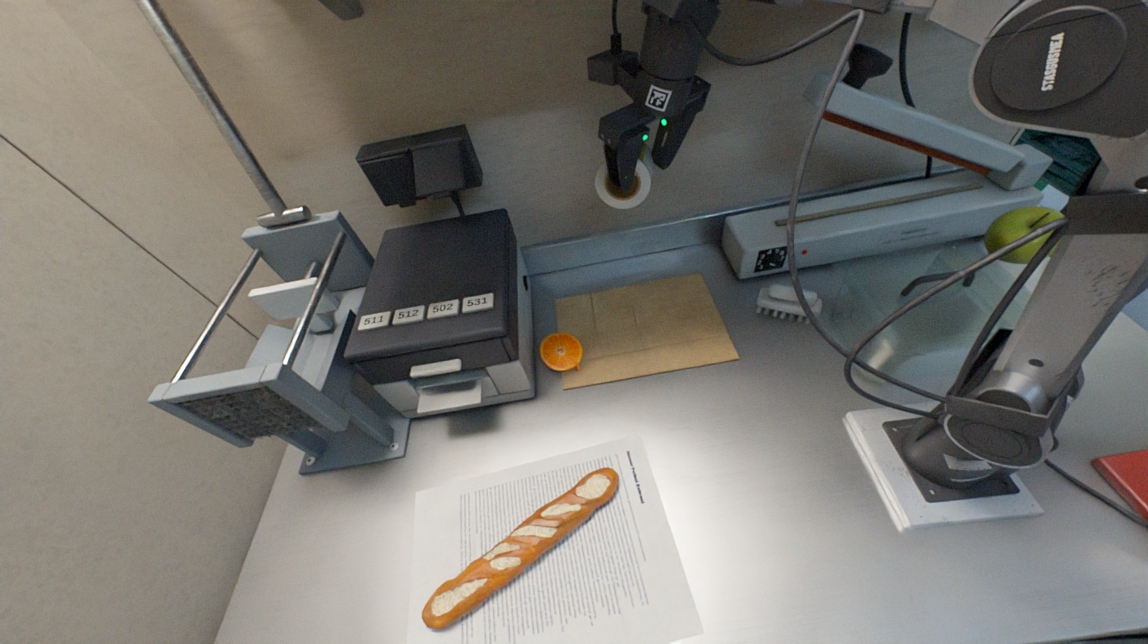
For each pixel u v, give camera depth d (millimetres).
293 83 493
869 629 373
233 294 480
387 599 447
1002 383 307
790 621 385
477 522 483
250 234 516
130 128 474
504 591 434
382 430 541
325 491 538
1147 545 381
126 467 411
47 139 396
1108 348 503
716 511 454
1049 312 271
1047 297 267
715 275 678
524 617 417
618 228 698
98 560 377
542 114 552
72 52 430
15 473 336
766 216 646
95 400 396
